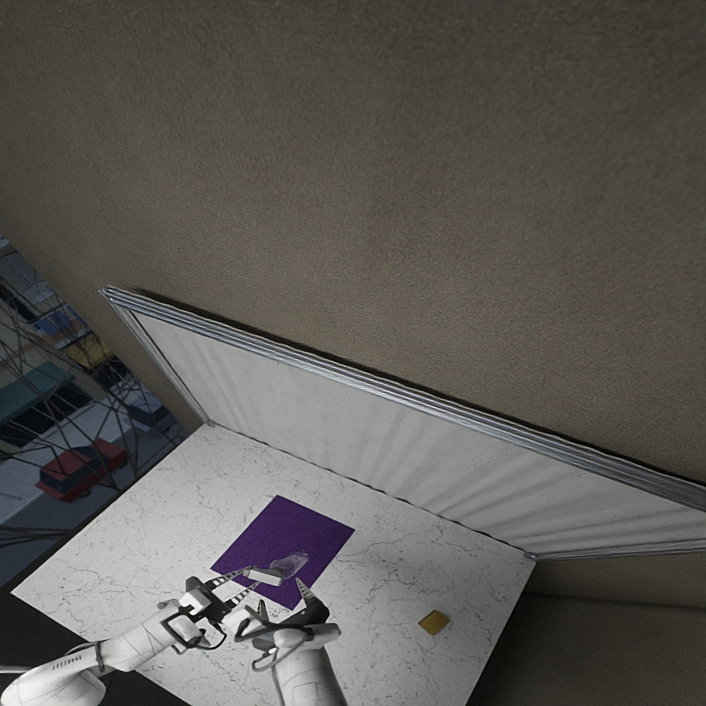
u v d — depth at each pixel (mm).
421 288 426
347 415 748
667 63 207
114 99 395
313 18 261
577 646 1134
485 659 918
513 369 471
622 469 485
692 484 477
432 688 888
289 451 1202
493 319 417
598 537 751
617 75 220
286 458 1211
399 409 629
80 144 477
